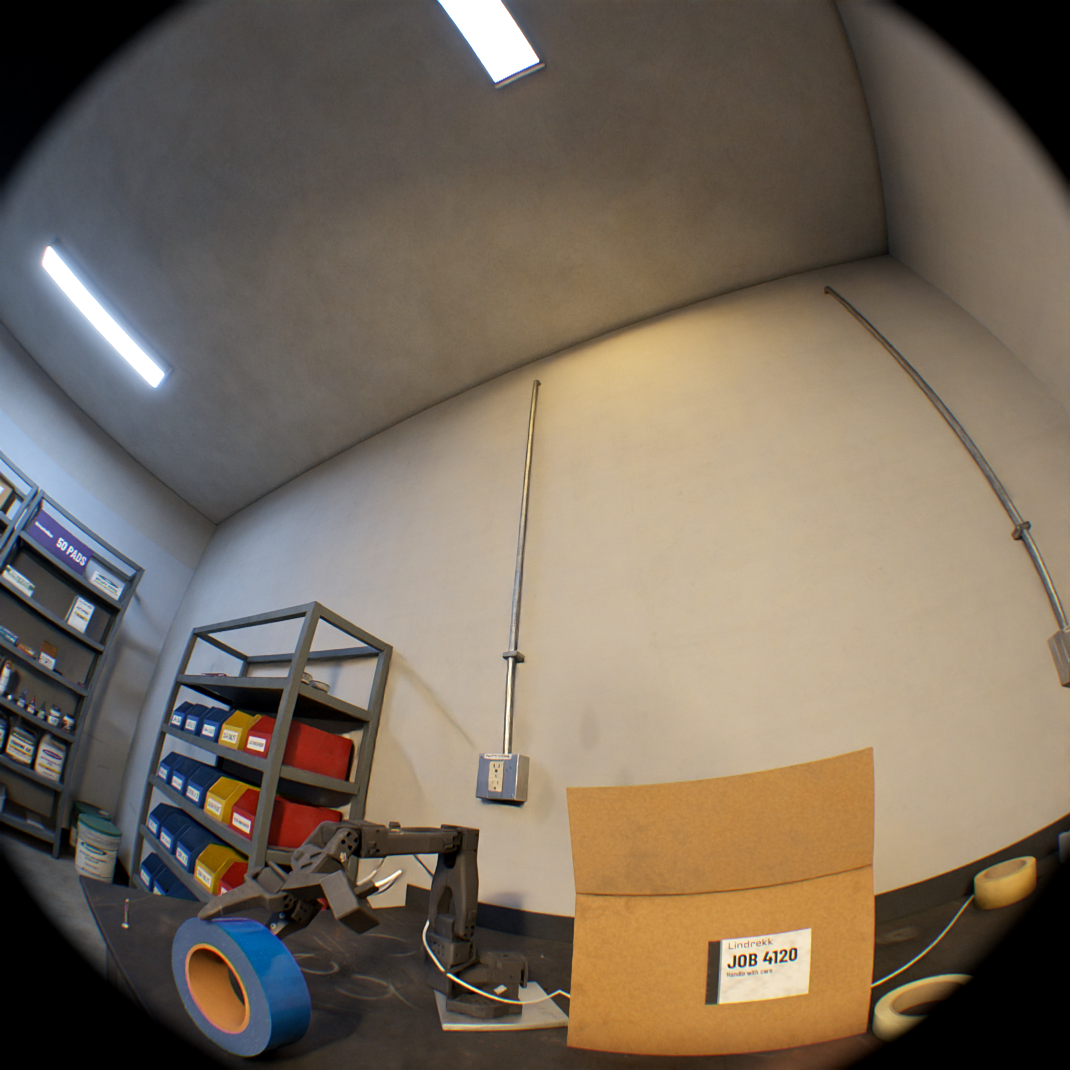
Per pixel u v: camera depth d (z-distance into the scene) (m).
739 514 0.993
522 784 0.821
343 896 0.225
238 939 0.170
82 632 1.642
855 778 0.271
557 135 1.136
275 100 0.919
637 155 1.173
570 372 1.734
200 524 3.031
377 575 1.543
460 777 0.920
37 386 1.679
